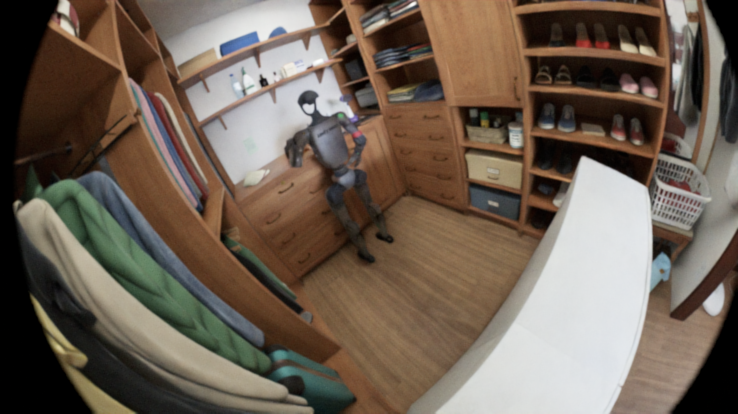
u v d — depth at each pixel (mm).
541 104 1067
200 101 1262
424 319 1102
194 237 477
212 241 517
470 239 1494
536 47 724
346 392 661
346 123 1249
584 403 127
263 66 1525
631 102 587
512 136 1082
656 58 245
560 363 222
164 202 404
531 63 835
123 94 257
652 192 518
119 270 143
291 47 1626
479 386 250
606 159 753
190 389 142
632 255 300
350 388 766
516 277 1098
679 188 329
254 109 1581
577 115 903
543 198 1123
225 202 1112
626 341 168
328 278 1604
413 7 1019
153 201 380
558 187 1137
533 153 1063
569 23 657
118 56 207
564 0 578
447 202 1779
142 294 171
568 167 887
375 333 1110
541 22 779
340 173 1311
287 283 1494
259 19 1357
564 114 831
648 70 388
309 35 1536
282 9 1447
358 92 1937
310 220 1582
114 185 199
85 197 110
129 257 170
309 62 1776
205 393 160
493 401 218
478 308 1040
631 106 596
